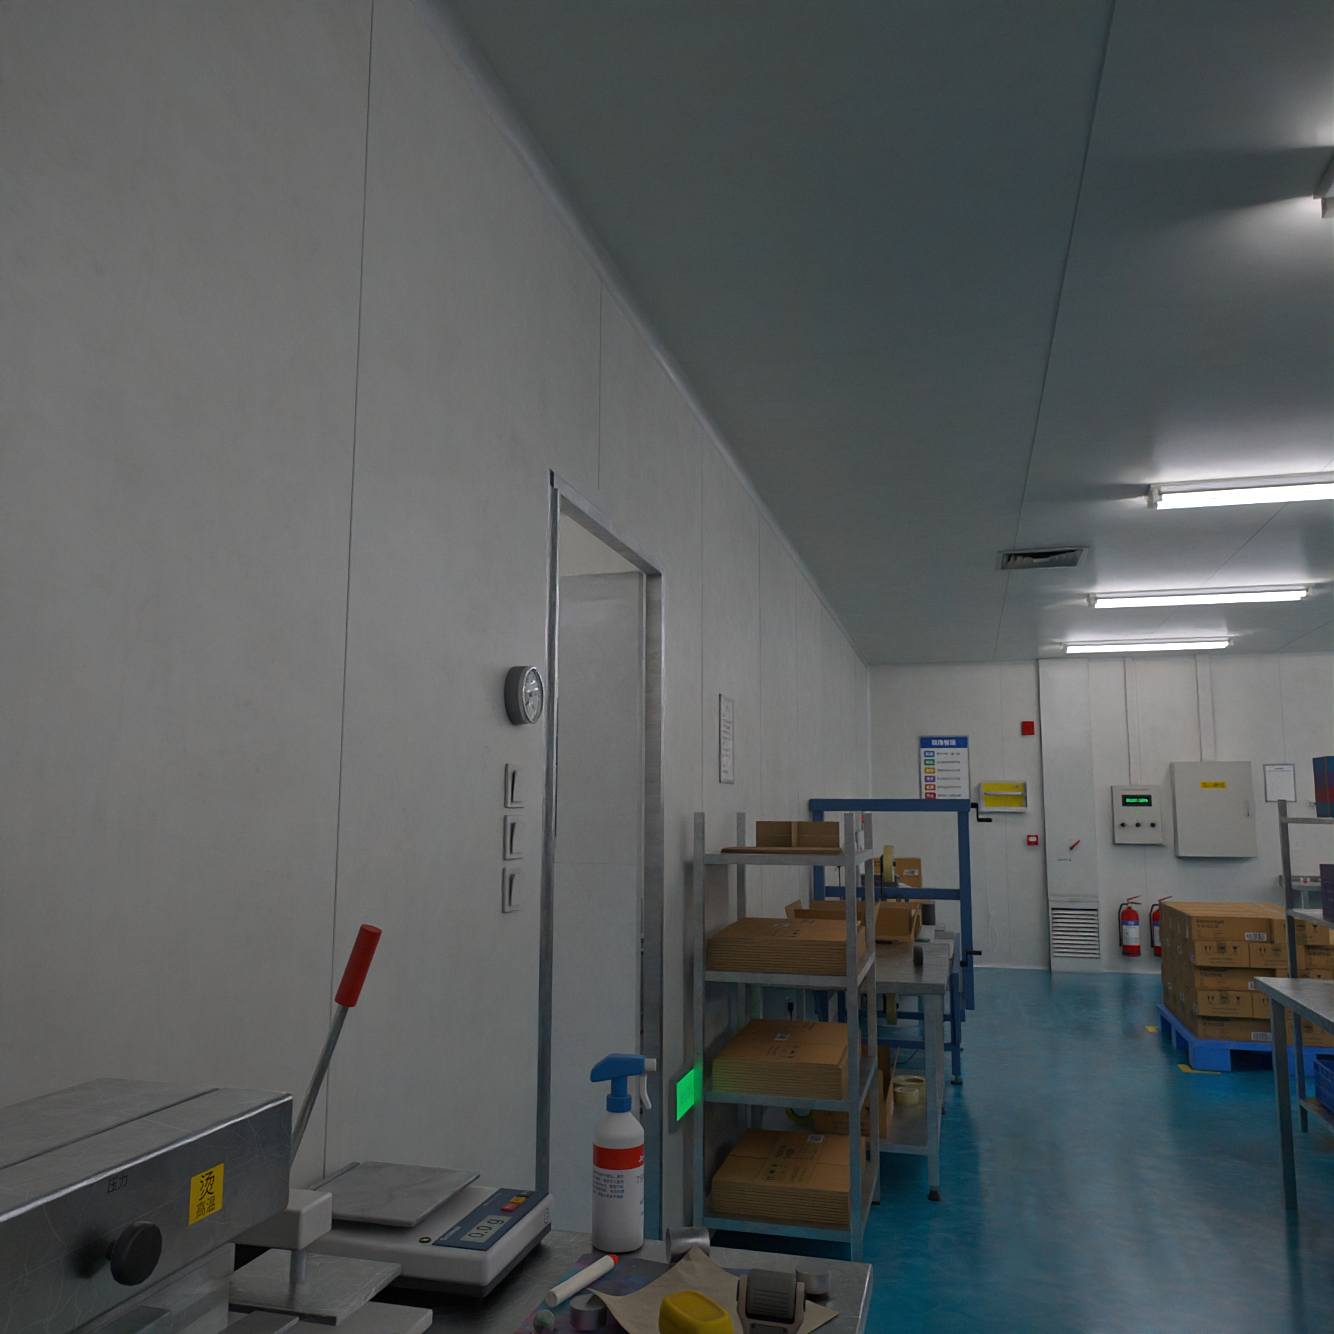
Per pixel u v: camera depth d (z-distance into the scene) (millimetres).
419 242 1891
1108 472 4590
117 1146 836
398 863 1758
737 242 2752
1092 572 6490
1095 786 9911
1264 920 6029
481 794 2067
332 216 1625
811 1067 3371
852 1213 3254
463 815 1991
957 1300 3128
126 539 1203
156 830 1234
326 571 1582
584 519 2754
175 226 1294
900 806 6240
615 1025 3175
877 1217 3767
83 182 1158
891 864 6039
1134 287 2977
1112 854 9804
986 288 2987
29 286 1086
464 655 2014
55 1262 736
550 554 2455
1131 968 9649
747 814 4587
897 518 5323
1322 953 5939
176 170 1299
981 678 10285
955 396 3762
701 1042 3431
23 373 1076
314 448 1562
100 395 1172
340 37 1662
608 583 3352
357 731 1650
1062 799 9899
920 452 4347
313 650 1544
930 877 10180
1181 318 3162
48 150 1114
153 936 1225
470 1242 1287
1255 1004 5943
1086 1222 3730
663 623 3375
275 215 1487
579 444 2667
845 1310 1247
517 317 2309
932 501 5029
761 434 4149
